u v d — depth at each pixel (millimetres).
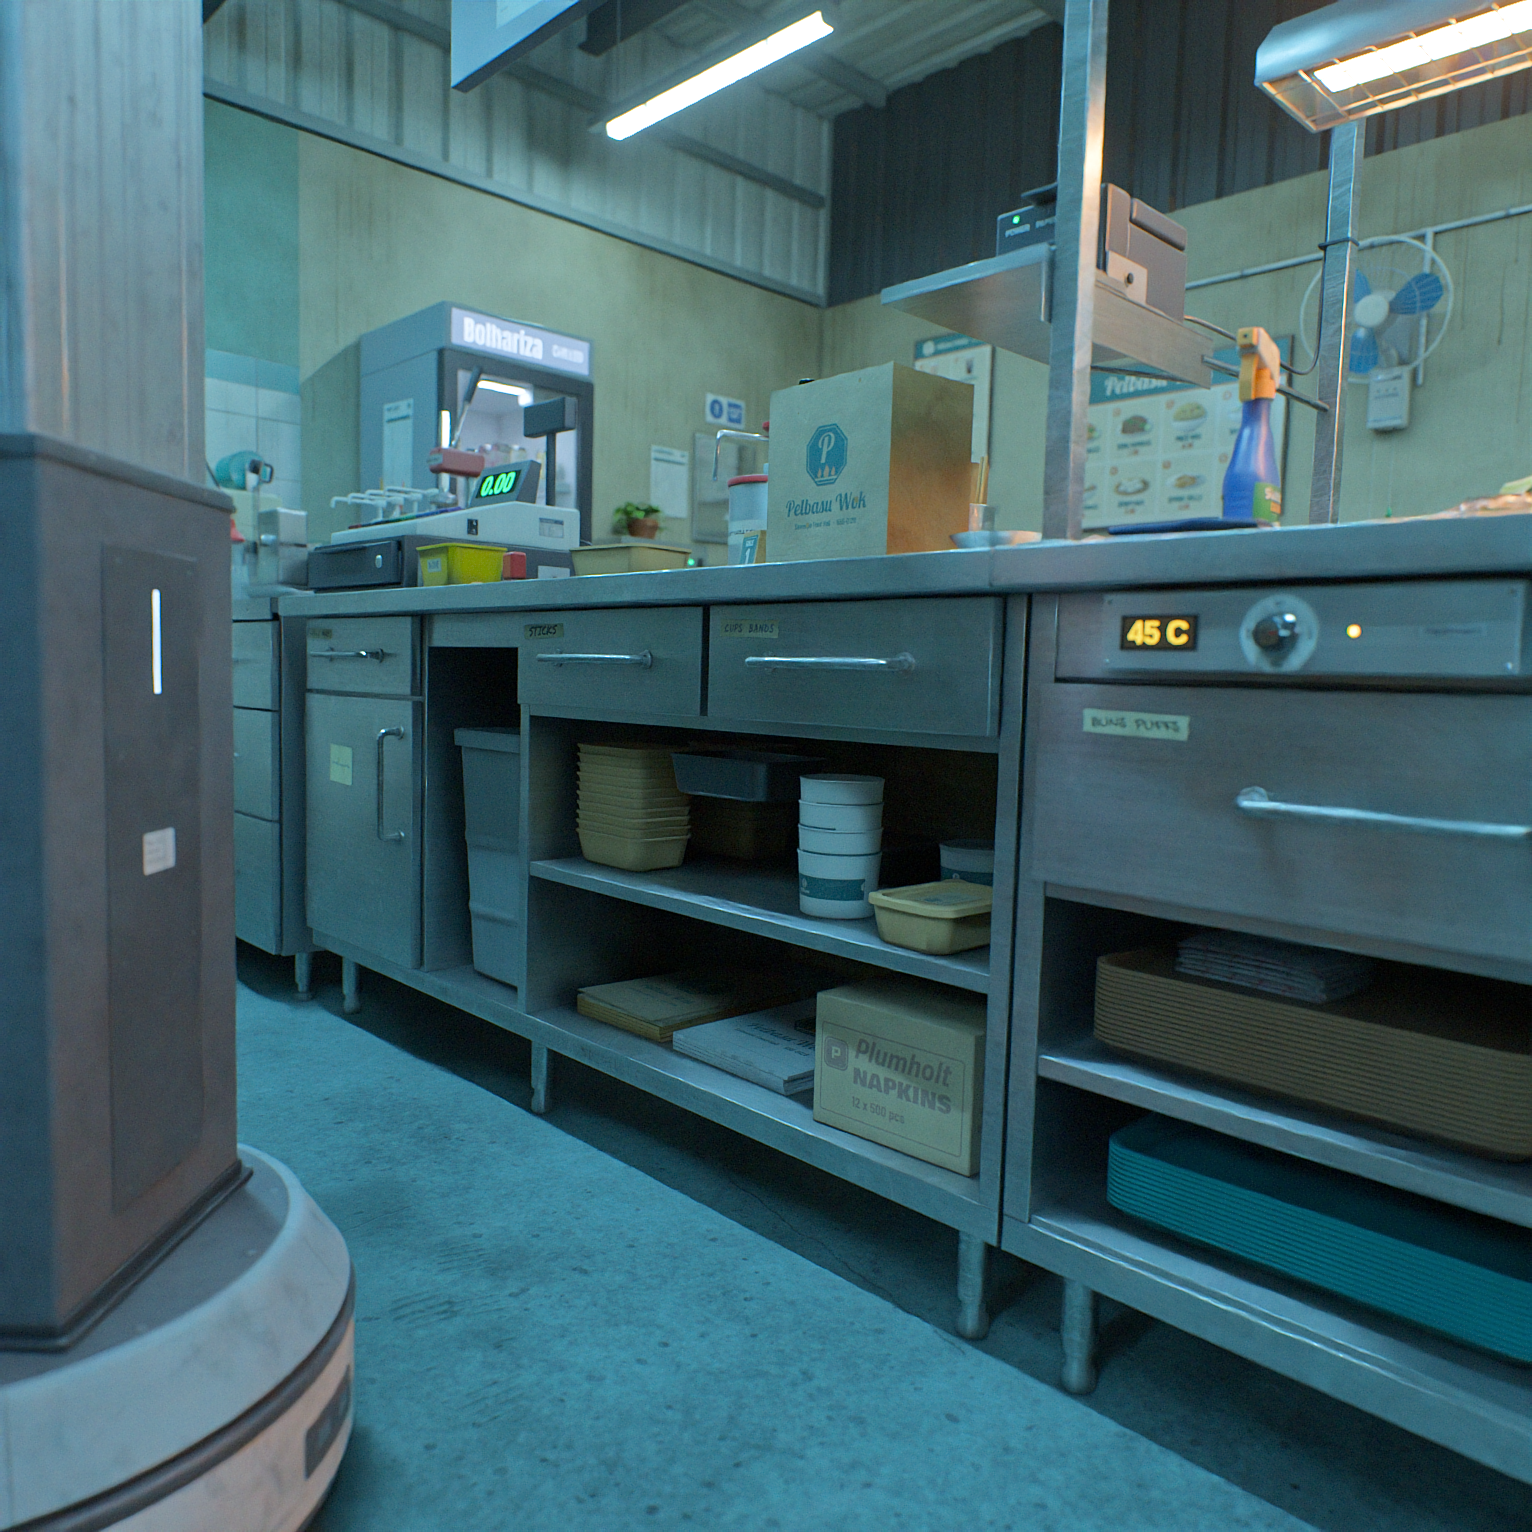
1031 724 1222
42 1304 858
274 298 4047
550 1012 1968
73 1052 867
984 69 5217
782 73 5446
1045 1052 1246
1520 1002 1195
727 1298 1441
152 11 962
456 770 2211
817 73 5273
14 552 813
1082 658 1177
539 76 4687
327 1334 1019
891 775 2152
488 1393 1239
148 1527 830
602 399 5018
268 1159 1193
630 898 1739
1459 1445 954
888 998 1491
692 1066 1719
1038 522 5032
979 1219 1294
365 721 2293
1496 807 900
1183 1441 1193
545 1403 1225
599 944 2048
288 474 4127
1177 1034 1167
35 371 824
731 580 1444
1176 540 1027
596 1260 1524
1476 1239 1085
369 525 2363
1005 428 5134
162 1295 932
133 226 943
